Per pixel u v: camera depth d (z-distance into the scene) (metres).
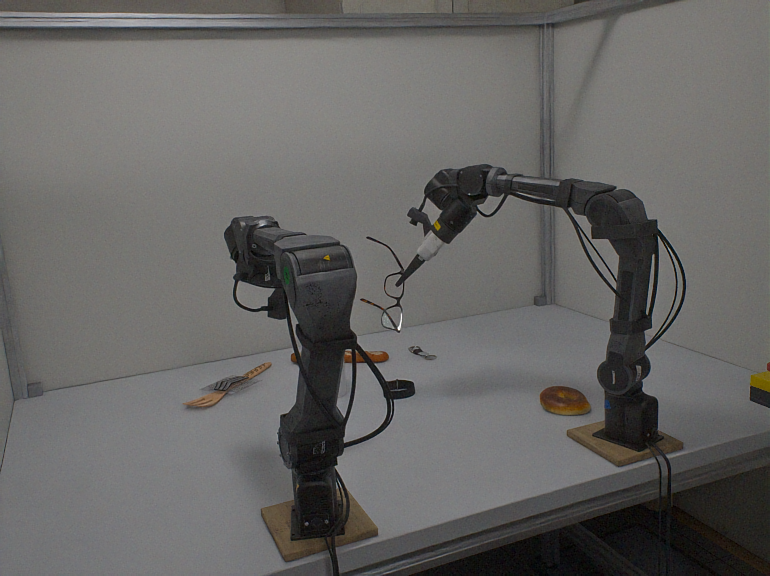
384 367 1.798
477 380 1.674
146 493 1.247
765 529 2.422
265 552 1.053
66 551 1.091
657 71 1.772
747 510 2.478
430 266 2.127
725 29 1.582
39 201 1.699
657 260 1.244
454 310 2.186
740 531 2.519
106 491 1.263
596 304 2.104
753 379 1.462
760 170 1.549
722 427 1.367
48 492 1.274
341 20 1.872
